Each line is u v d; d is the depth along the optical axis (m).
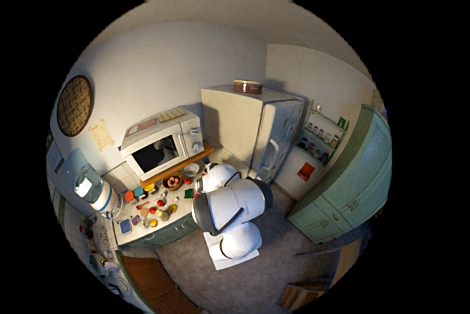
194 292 0.543
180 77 0.613
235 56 0.708
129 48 0.229
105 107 0.373
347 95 0.342
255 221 1.408
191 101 0.794
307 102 0.826
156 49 0.361
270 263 0.860
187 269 0.856
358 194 0.292
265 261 0.903
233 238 0.205
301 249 0.881
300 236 1.060
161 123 0.513
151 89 0.543
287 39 0.415
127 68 0.330
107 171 0.582
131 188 0.826
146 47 0.305
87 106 0.238
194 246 1.148
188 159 0.674
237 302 0.380
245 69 0.864
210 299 0.450
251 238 0.196
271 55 0.801
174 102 0.713
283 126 0.522
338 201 0.519
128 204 0.748
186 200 0.839
